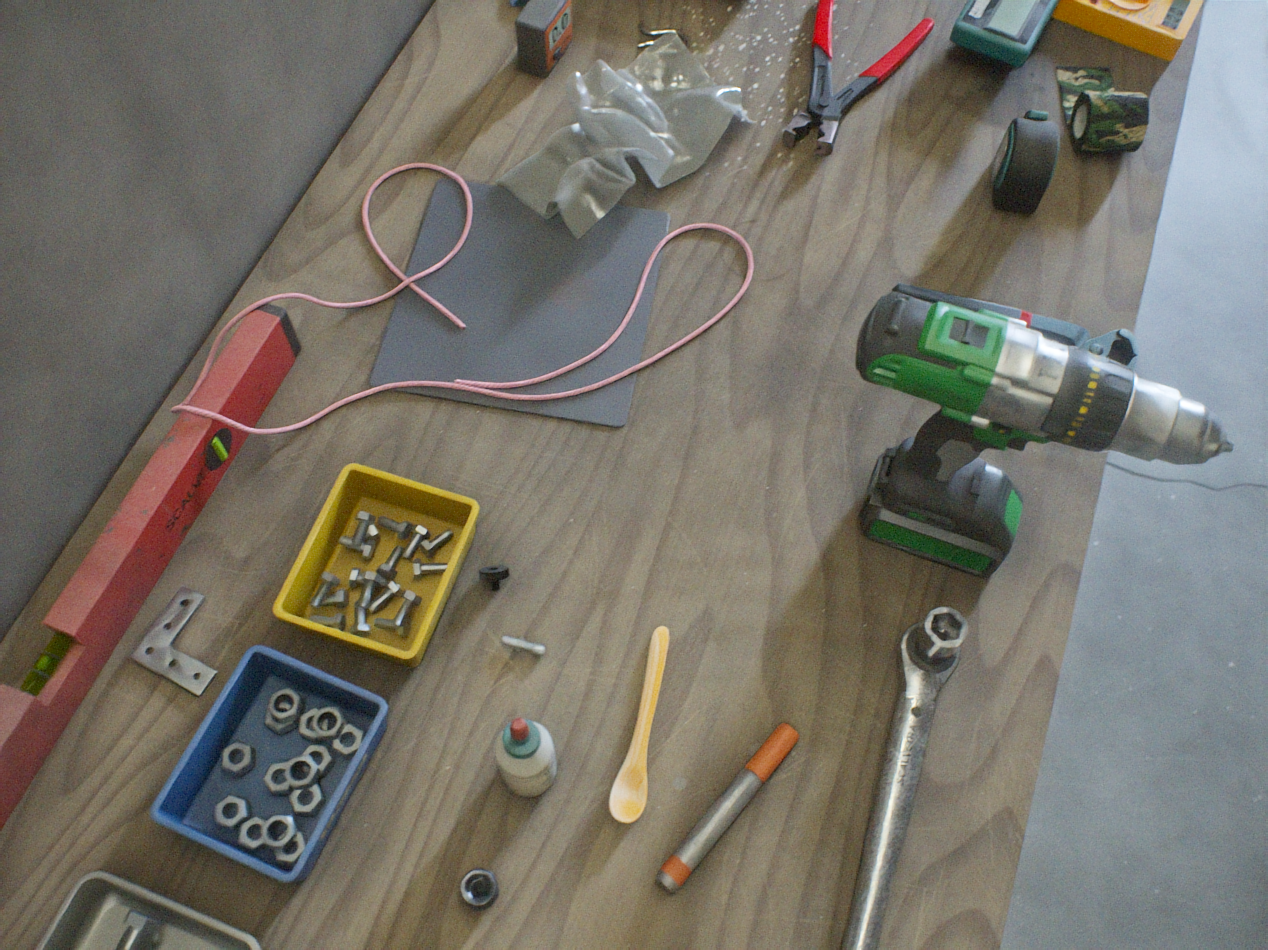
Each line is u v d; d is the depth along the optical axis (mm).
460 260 982
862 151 1050
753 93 1081
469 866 754
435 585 843
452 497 834
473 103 1069
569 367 929
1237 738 1712
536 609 838
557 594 844
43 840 757
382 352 937
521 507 876
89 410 854
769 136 1056
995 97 1084
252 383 879
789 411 920
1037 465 901
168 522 829
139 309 871
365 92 1092
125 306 854
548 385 925
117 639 817
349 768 743
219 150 901
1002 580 855
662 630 824
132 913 692
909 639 813
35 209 734
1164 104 1084
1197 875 1620
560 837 764
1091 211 1022
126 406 896
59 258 770
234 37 872
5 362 754
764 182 1031
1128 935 1581
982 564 843
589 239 995
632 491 884
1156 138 1064
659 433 909
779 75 1093
